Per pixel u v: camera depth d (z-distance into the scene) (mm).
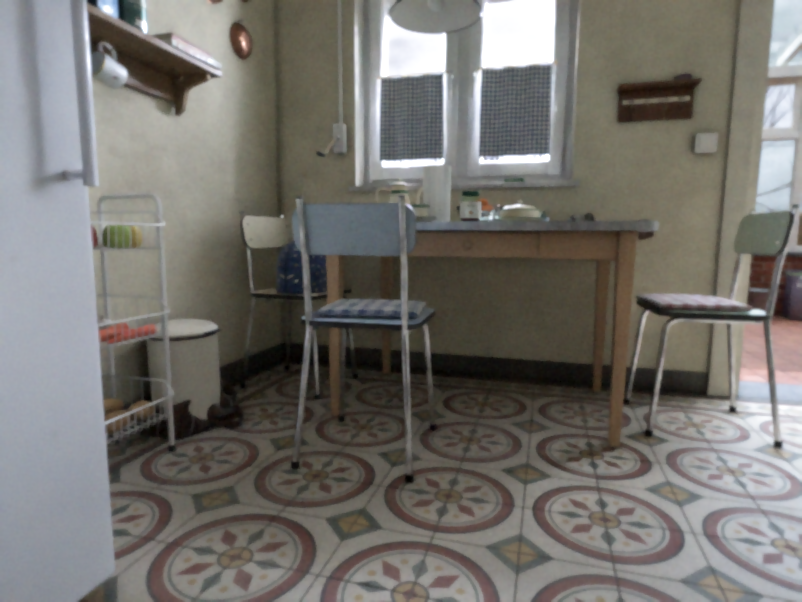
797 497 1373
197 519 1250
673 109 2185
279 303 2832
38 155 801
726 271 2199
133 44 1635
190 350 1781
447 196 1981
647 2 2176
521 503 1334
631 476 1490
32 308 802
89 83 816
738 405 2136
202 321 1885
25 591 810
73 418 880
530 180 2526
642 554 1121
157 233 1557
